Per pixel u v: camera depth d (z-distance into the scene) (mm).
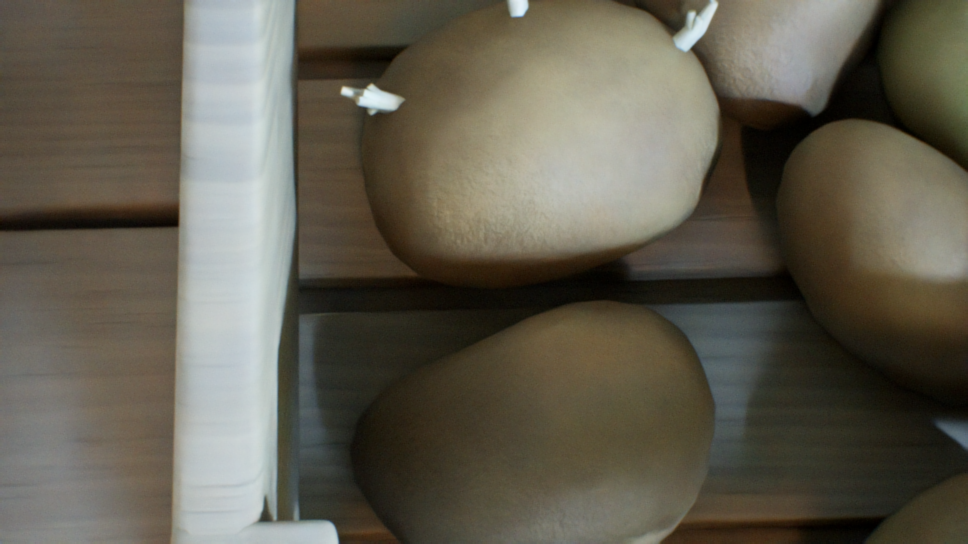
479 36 389
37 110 436
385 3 441
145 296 419
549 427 353
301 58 441
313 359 407
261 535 247
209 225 263
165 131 435
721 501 398
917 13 400
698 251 419
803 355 410
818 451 402
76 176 430
